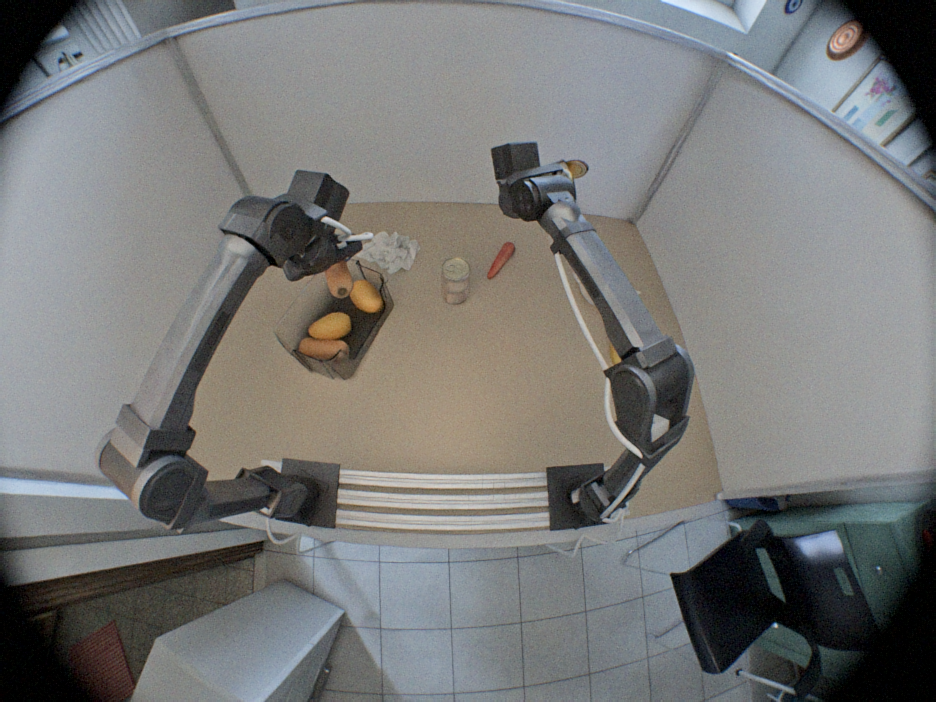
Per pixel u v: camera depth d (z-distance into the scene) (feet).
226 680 1.506
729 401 2.071
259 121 2.313
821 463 1.226
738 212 1.906
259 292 2.720
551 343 2.599
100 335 1.444
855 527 2.143
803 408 1.397
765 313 1.734
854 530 2.147
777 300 1.623
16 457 0.887
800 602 2.152
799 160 1.308
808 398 1.368
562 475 1.978
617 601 3.764
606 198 3.258
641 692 3.008
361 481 1.919
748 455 1.807
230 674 1.582
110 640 2.715
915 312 0.795
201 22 1.422
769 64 3.383
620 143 2.600
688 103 2.086
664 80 1.951
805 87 3.034
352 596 3.724
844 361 1.148
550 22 1.688
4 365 0.864
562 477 1.971
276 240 0.846
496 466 2.109
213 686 1.416
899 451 0.829
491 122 2.531
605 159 2.794
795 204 1.399
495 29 1.768
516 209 1.322
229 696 1.401
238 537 3.254
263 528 1.784
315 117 2.379
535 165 1.296
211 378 2.274
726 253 2.092
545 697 3.057
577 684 3.140
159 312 1.988
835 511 2.734
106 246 1.433
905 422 0.820
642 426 0.952
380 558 4.046
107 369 1.500
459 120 2.518
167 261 2.028
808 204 1.307
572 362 2.524
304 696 2.575
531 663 3.329
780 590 2.893
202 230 2.419
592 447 2.190
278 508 1.265
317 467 1.919
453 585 3.913
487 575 4.003
